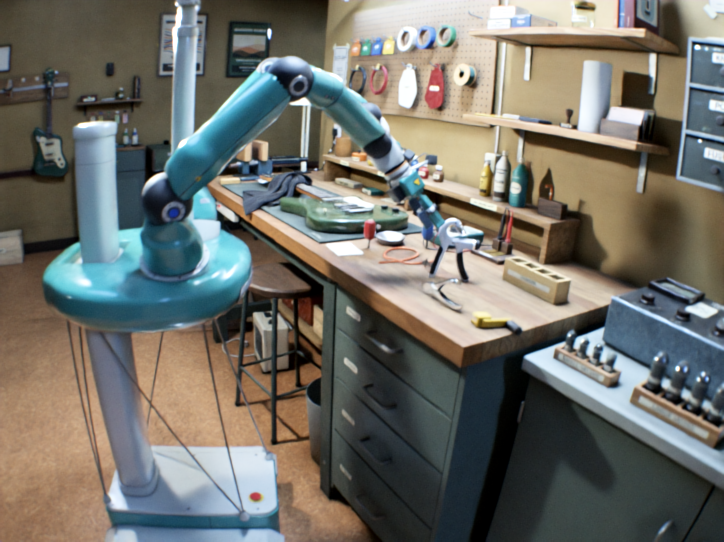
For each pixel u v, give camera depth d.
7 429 1.775
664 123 1.192
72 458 1.712
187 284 1.012
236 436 2.020
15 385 2.097
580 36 1.189
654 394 0.812
